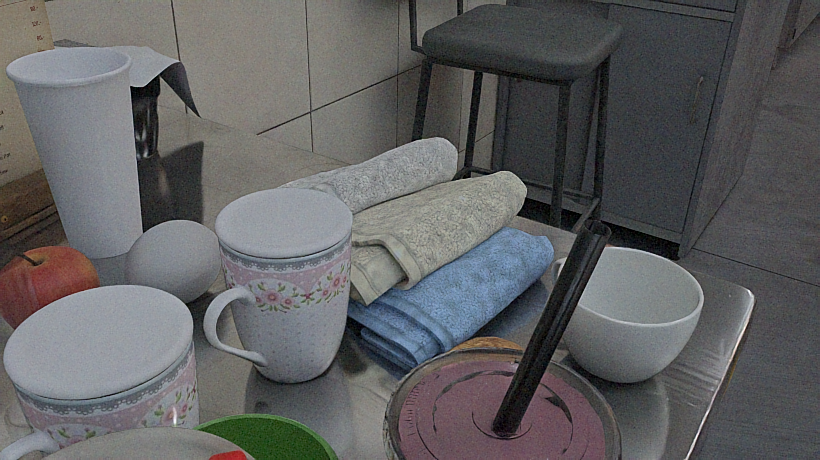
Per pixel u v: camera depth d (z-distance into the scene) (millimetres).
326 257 443
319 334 471
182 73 800
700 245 2167
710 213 2201
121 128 585
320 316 463
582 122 2078
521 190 607
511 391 284
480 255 575
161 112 925
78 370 335
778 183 2552
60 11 983
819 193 2491
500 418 291
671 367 521
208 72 1227
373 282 528
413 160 632
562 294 255
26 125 676
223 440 180
